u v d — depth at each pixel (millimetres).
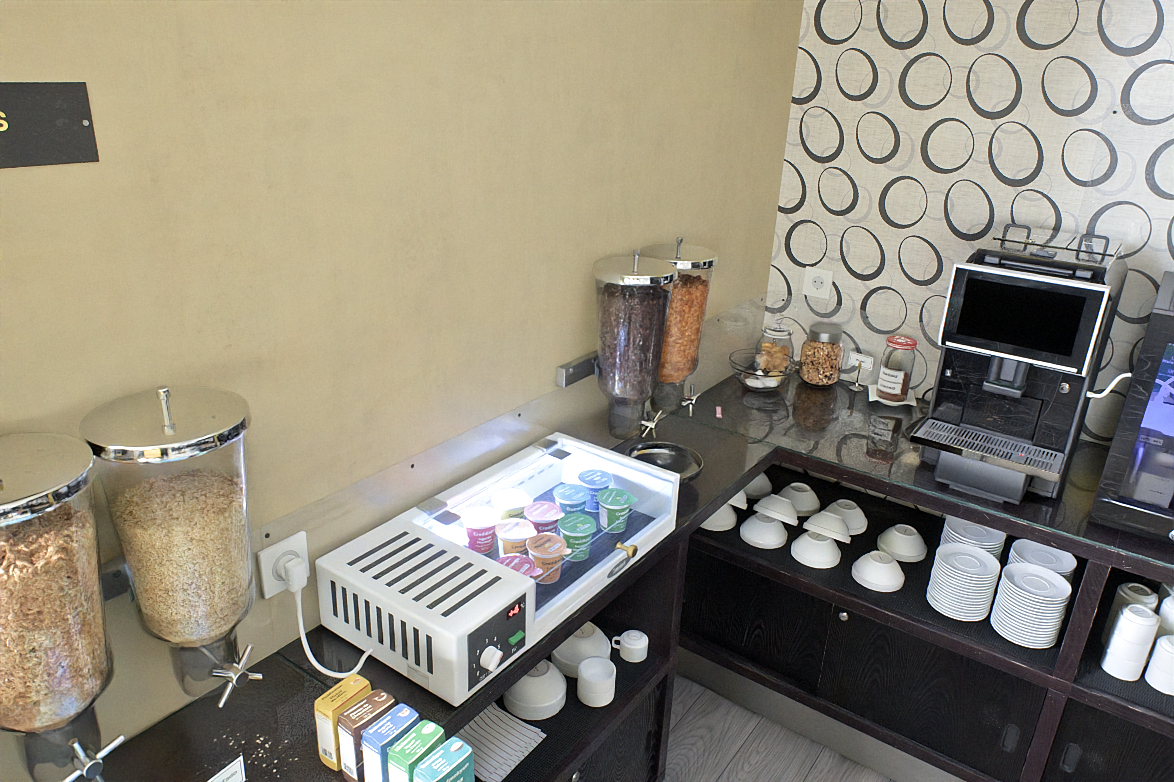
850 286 2521
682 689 2584
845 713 2261
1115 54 1988
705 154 2119
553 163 1626
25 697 883
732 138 2218
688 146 2038
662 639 1891
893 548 2323
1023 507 1906
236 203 1103
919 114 2274
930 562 2314
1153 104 1973
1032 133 2133
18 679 868
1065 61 2049
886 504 2610
